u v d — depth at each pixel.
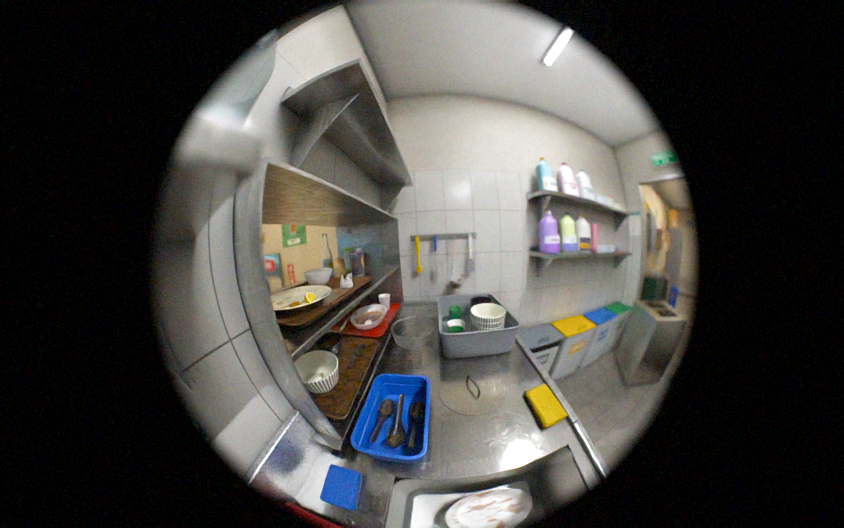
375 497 0.089
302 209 0.414
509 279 1.162
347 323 0.802
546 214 0.947
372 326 0.728
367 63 0.445
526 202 1.057
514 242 1.115
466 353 0.591
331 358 0.424
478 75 0.644
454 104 0.951
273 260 1.272
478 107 0.938
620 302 1.008
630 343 0.585
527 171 1.011
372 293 1.087
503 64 0.459
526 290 1.165
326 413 0.270
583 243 0.882
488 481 0.165
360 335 0.669
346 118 0.297
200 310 0.070
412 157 1.067
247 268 0.147
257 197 0.130
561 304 1.159
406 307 1.169
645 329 0.403
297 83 0.152
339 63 0.249
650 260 0.878
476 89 0.819
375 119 0.331
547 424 0.206
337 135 0.365
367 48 0.331
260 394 0.135
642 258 0.695
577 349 0.940
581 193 0.854
